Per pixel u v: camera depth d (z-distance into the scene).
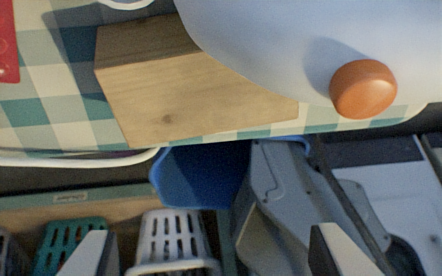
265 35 0.118
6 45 0.262
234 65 0.133
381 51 0.112
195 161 1.371
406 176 1.636
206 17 0.129
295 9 0.115
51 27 0.259
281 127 0.345
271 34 0.117
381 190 1.599
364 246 0.980
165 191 1.259
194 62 0.239
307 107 0.331
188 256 1.630
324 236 0.115
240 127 0.281
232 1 0.122
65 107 0.305
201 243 1.672
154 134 0.277
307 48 0.114
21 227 1.774
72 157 1.679
